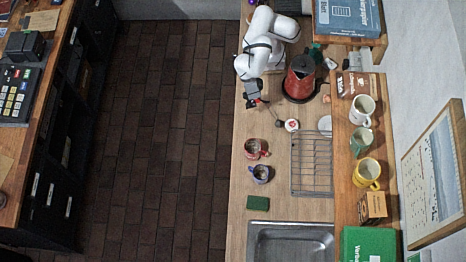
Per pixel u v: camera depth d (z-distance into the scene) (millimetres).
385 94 1562
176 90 3211
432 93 1130
